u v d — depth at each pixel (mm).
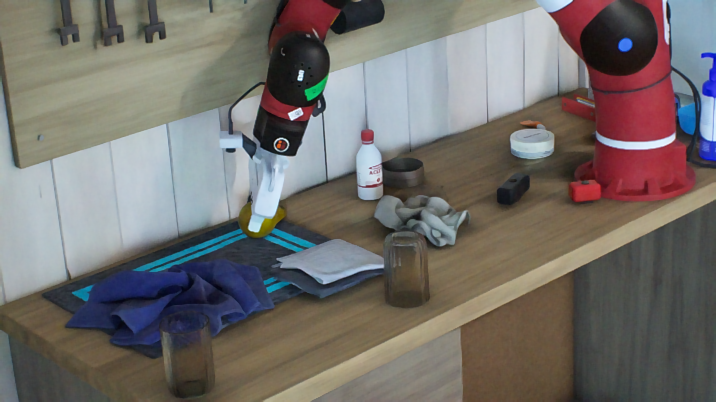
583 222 2303
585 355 3161
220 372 1895
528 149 2583
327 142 2539
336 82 2518
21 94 2067
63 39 2064
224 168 2394
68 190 2186
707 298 2851
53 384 2077
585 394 3197
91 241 2239
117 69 2171
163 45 2219
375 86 2587
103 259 2263
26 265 2167
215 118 2351
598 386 3159
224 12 2285
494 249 2222
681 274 2884
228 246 2276
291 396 1851
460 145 2678
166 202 2322
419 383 2048
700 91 3799
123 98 2192
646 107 2353
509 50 2820
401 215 2277
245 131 2401
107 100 2172
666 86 2368
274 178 2159
